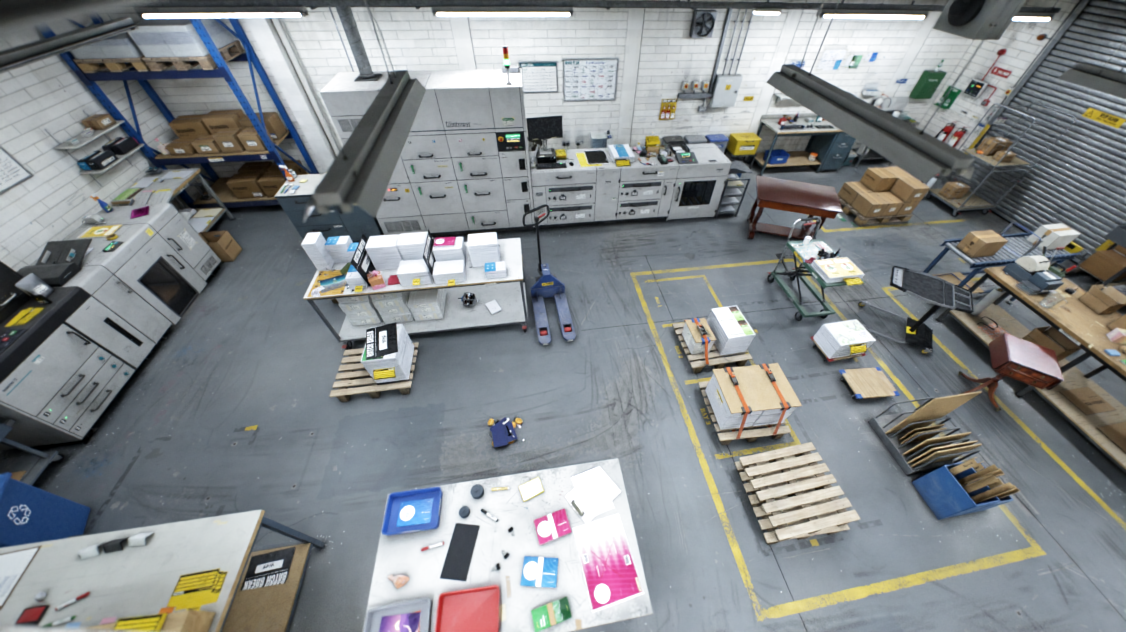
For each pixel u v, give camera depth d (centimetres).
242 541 223.5
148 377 398.3
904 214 636.9
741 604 279.1
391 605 202.3
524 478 256.2
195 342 431.8
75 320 345.6
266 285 499.5
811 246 467.2
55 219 423.1
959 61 708.5
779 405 337.9
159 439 352.7
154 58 450.6
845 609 278.4
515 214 568.8
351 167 144.9
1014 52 628.0
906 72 707.0
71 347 340.6
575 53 599.3
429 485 331.4
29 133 407.1
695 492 333.3
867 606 279.9
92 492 319.2
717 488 336.1
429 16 536.0
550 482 254.9
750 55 642.6
